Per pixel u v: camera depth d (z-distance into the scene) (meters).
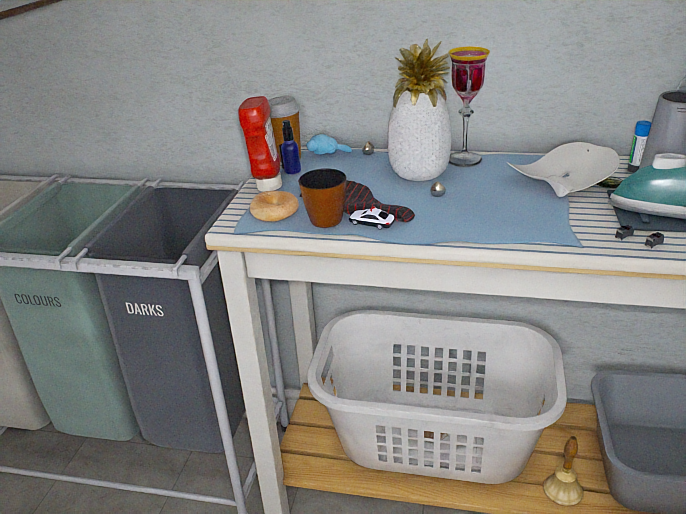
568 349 1.580
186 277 1.182
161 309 1.278
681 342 1.505
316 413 1.623
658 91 1.226
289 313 1.699
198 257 1.263
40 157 1.597
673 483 1.254
